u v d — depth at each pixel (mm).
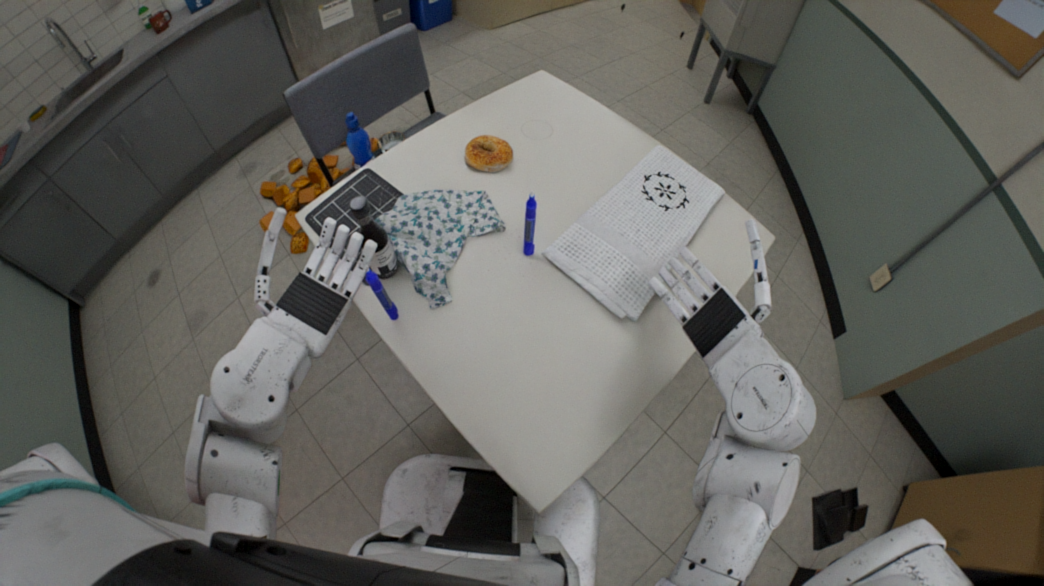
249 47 1446
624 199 738
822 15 1178
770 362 321
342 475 1201
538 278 682
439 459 890
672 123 1956
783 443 315
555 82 933
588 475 1214
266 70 1621
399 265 693
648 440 1259
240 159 1881
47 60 886
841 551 990
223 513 261
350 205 517
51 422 896
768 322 1442
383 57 992
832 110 1298
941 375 926
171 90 1268
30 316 1016
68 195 1094
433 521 822
